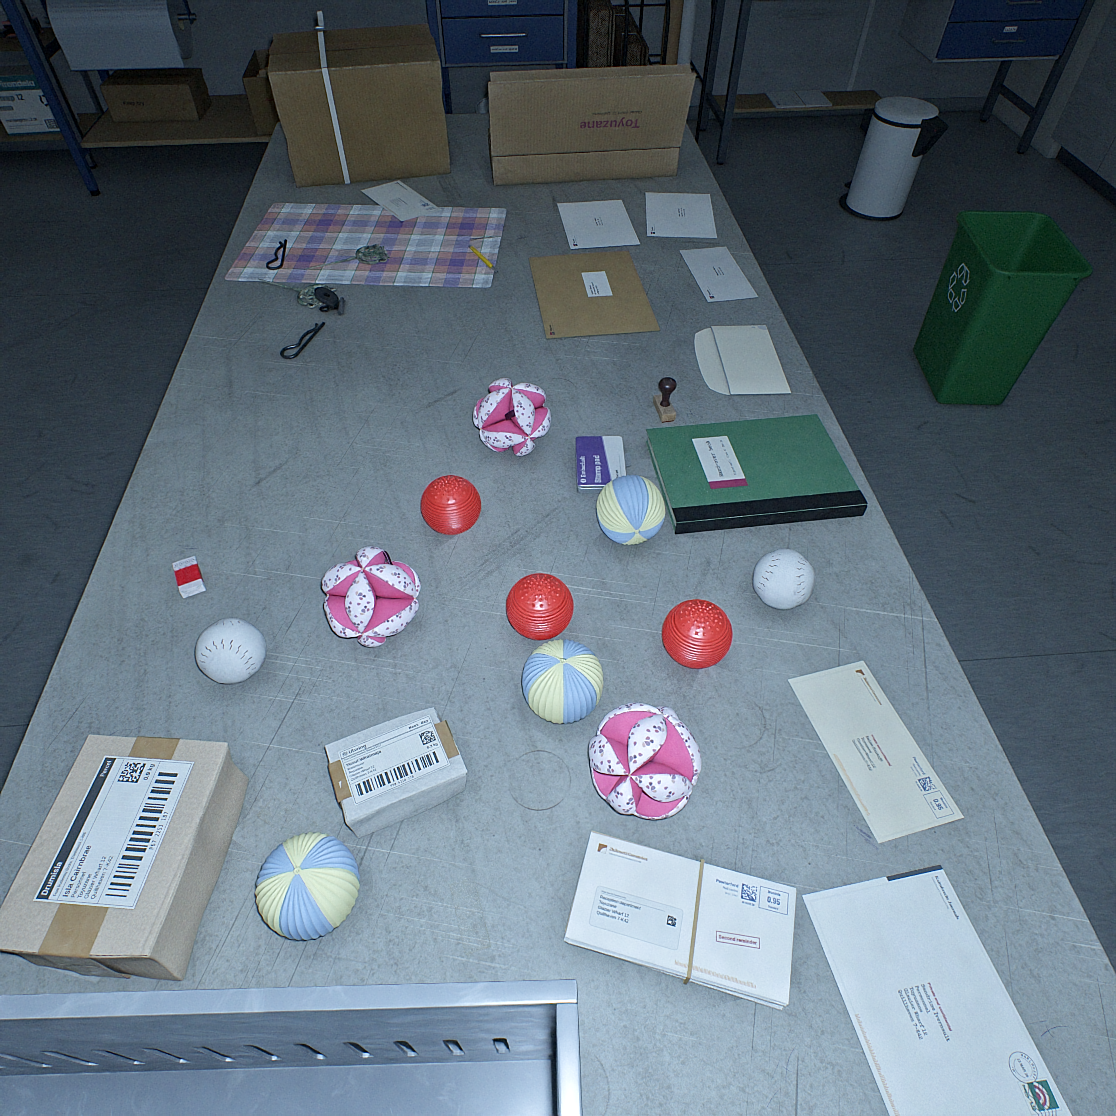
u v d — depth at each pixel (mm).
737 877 789
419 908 797
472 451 1267
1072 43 3548
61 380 2688
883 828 849
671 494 1163
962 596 2047
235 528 1154
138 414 2563
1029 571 2103
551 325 1505
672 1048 715
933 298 2613
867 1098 690
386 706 954
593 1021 730
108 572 1098
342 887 739
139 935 698
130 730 933
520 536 1141
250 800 874
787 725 935
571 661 885
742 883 785
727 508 1142
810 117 4261
